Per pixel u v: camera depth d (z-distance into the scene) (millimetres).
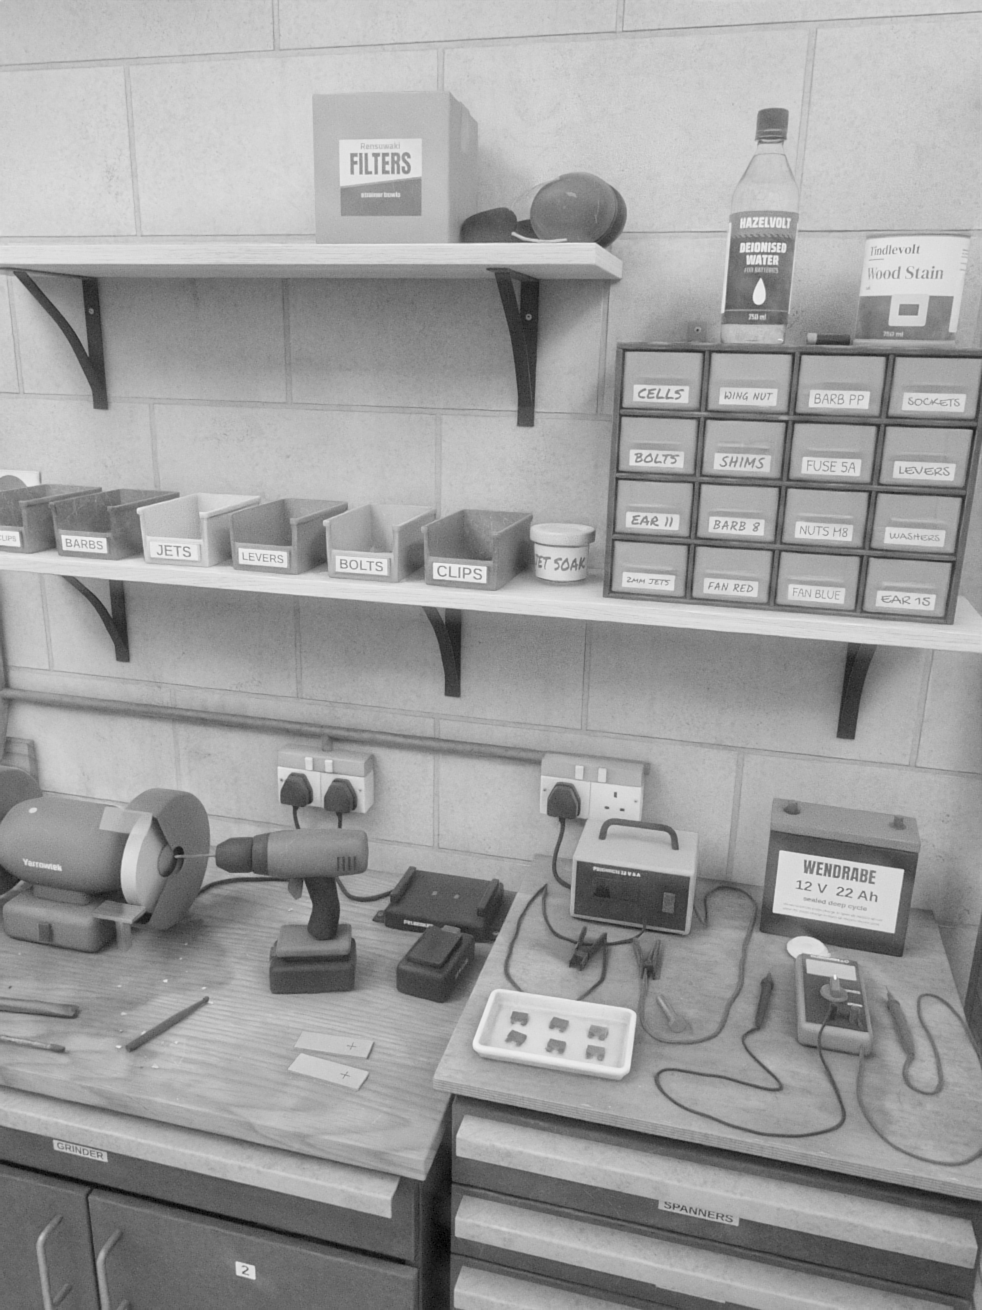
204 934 1433
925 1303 998
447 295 1347
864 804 1392
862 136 1176
